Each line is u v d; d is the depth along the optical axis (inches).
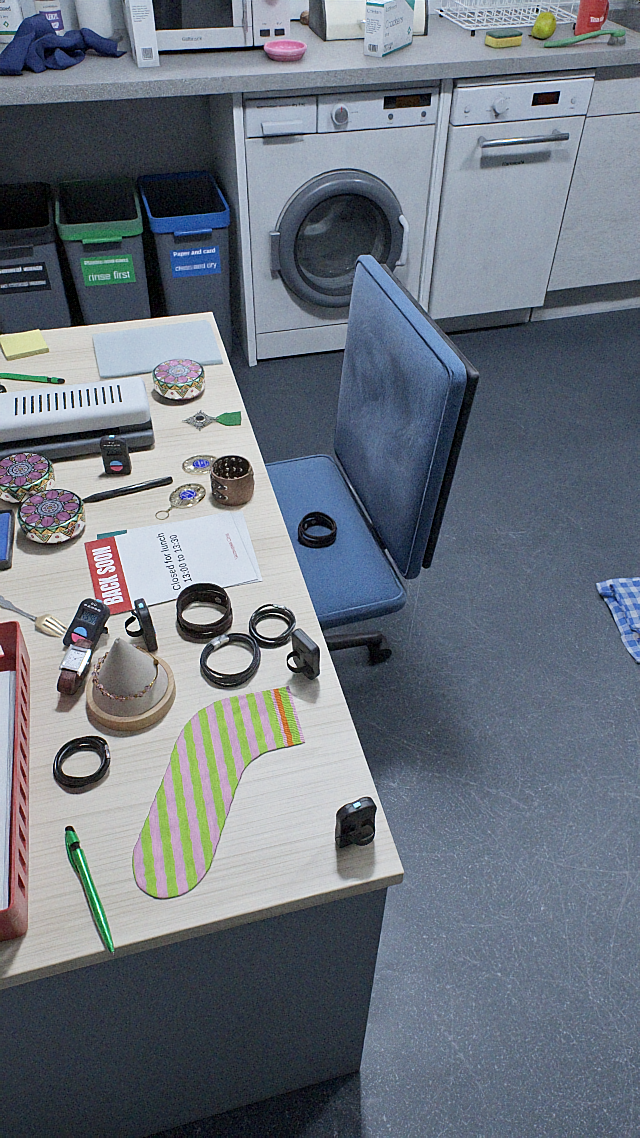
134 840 31.61
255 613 39.55
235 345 116.60
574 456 97.73
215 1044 40.26
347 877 30.59
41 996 30.90
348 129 94.51
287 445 99.04
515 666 74.32
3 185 104.42
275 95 90.20
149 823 32.02
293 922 32.31
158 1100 44.23
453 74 91.68
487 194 103.11
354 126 94.44
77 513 43.31
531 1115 49.51
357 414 59.23
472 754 67.54
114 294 102.90
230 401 54.14
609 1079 50.91
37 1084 37.45
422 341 47.95
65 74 85.73
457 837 62.22
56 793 33.06
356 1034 45.46
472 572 83.19
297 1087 50.01
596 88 98.46
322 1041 44.69
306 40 97.72
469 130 97.06
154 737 35.00
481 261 109.40
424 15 98.55
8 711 35.54
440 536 87.17
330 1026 43.17
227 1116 49.34
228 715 35.71
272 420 102.92
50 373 56.50
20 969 28.22
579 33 98.67
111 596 40.89
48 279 99.36
